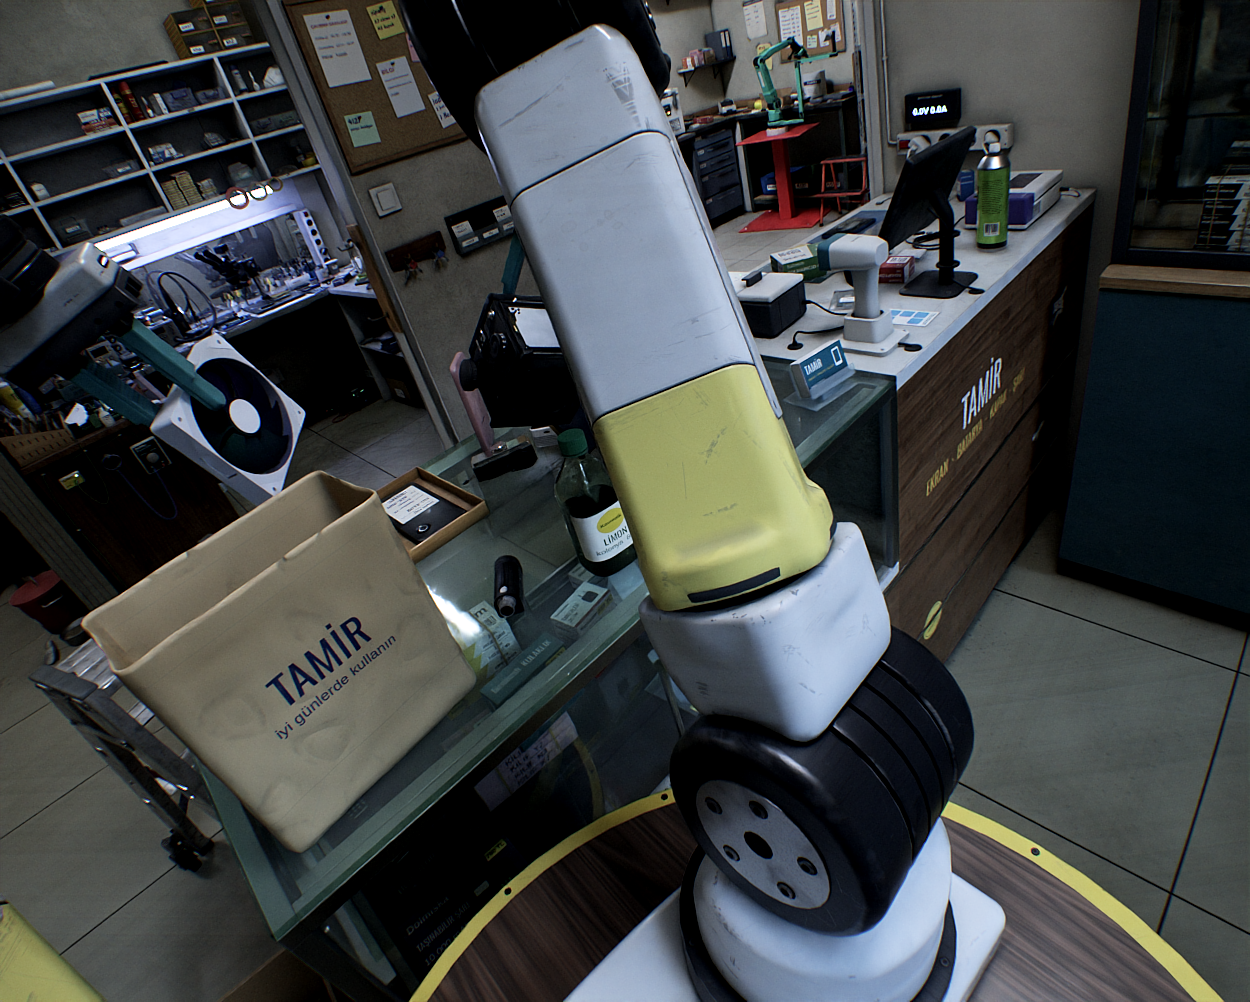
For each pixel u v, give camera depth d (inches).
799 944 12.37
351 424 154.10
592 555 27.93
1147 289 49.01
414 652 22.60
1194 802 47.71
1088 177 58.92
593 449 38.02
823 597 10.87
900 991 12.71
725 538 10.86
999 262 48.56
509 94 10.78
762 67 192.09
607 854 20.42
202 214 135.63
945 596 55.21
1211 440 51.35
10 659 103.13
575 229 10.85
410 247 79.92
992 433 53.16
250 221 148.35
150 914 59.75
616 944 18.12
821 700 10.68
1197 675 56.13
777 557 10.57
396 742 22.58
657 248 10.57
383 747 22.22
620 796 35.35
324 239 161.39
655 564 11.24
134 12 124.21
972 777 54.01
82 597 99.06
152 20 126.56
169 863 64.22
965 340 43.91
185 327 138.19
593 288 10.92
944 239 44.87
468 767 22.46
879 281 50.10
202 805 46.61
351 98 70.83
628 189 10.55
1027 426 60.39
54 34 116.85
